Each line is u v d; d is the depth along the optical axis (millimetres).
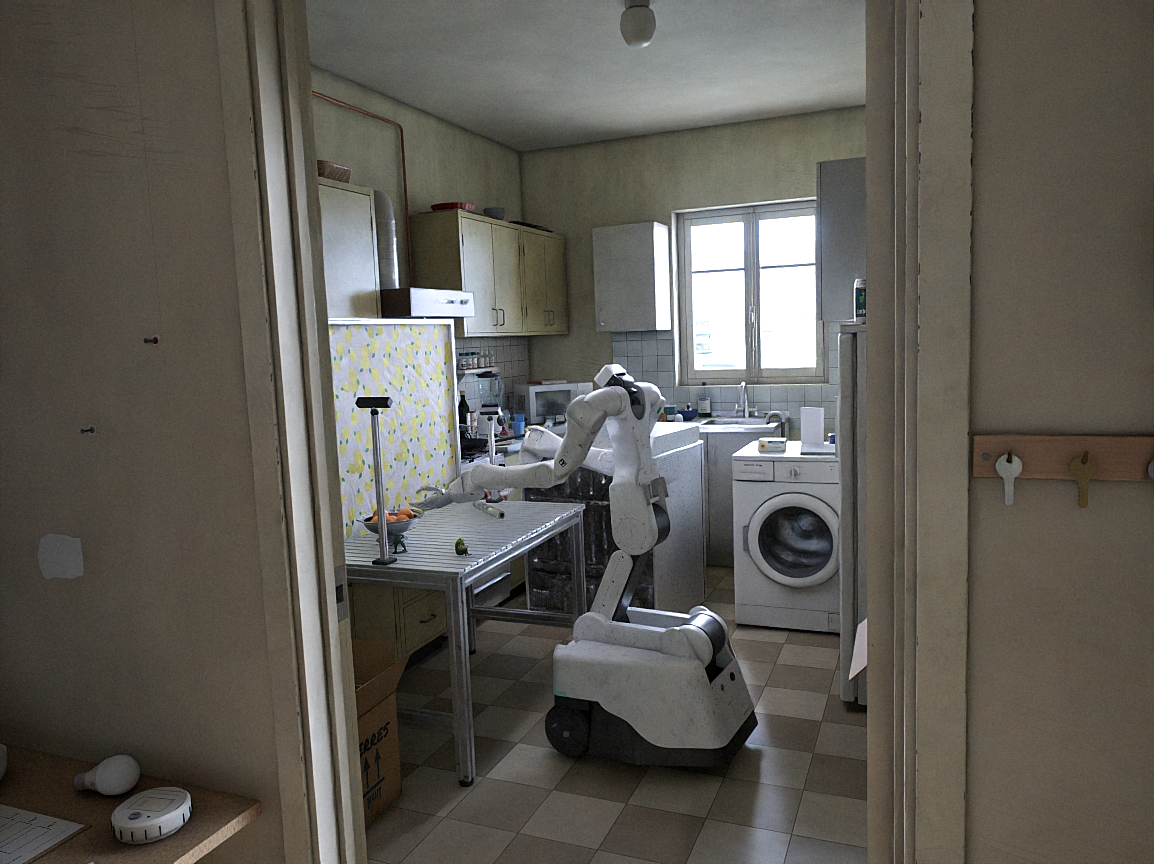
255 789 1334
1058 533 856
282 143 1212
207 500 1301
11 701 1546
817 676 3501
